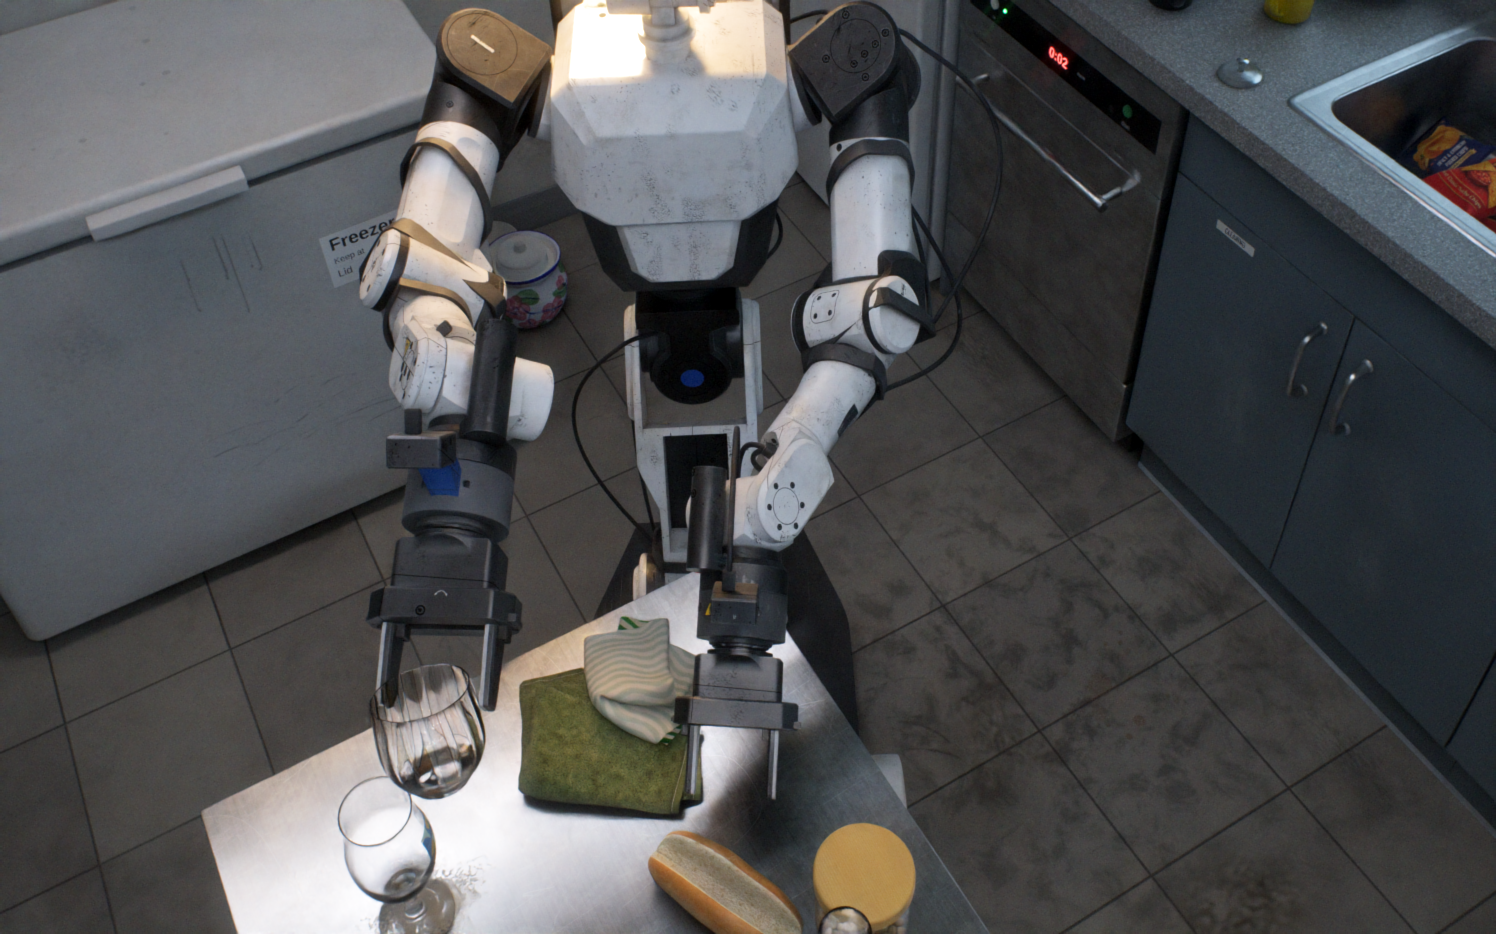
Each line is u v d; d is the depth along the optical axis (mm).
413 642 2696
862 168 1566
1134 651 2646
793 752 1489
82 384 2391
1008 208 2883
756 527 1393
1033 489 2910
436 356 1196
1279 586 2669
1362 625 2397
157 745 2562
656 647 1544
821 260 3394
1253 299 2351
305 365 2599
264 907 1390
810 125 1632
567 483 2949
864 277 1572
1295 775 2471
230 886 1405
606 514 2892
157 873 2399
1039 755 2508
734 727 1417
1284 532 2494
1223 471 2588
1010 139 2789
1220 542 2786
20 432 2385
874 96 1569
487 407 1166
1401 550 2250
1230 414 2511
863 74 1555
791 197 3554
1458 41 2303
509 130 1584
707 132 1540
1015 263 2933
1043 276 2857
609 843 1426
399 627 1158
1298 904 2317
